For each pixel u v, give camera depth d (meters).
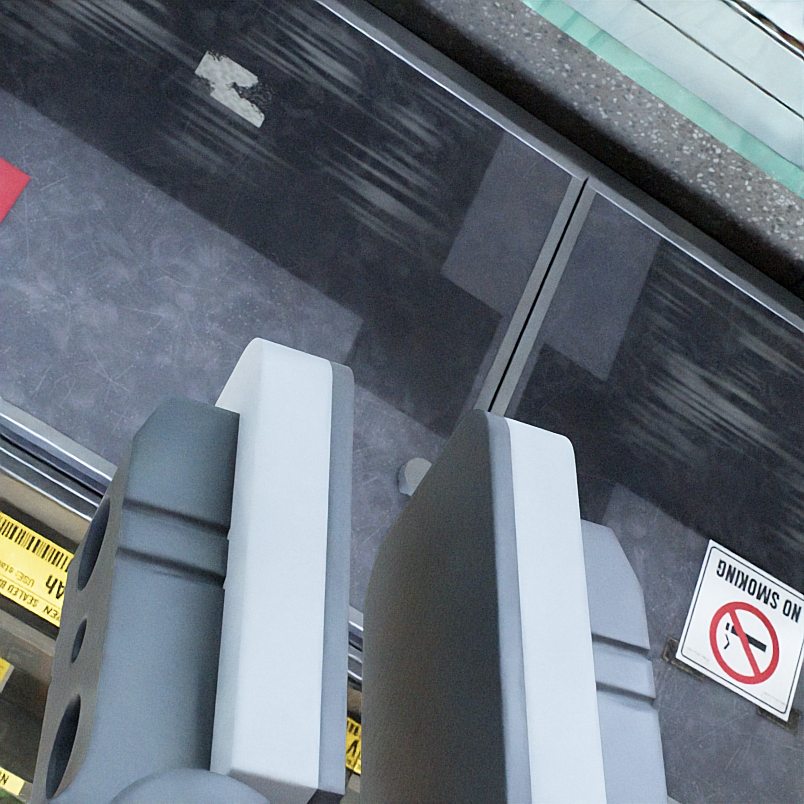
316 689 0.110
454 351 1.637
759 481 1.739
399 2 1.796
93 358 1.480
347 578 0.117
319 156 1.645
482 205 1.707
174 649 0.113
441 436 1.600
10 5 1.559
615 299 1.738
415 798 0.124
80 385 1.467
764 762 1.631
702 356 1.761
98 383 1.474
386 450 1.571
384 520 1.546
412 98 1.714
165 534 0.118
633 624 0.131
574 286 1.722
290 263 1.593
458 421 1.613
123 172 1.551
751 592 1.688
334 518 0.120
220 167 1.595
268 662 0.110
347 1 1.795
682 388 1.737
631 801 0.120
